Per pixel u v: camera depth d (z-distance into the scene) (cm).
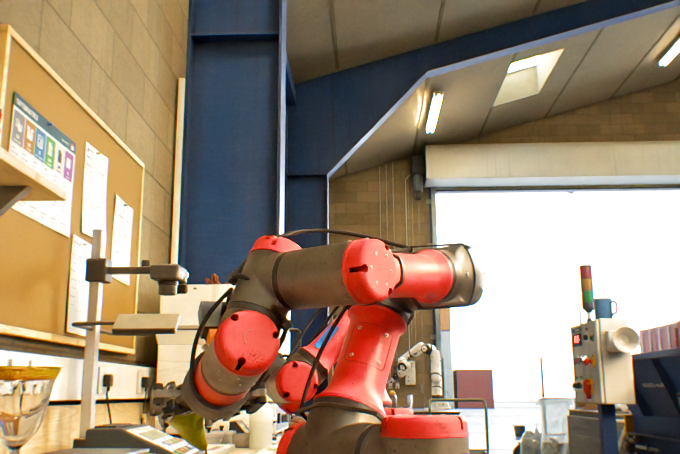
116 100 283.5
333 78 927.4
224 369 74.7
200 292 303.3
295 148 909.6
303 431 85.2
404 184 1360.9
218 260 383.3
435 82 1056.4
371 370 88.5
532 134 1372.8
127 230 284.6
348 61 909.4
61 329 221.9
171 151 364.0
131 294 289.0
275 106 400.2
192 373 83.7
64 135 225.5
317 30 812.3
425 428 74.6
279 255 79.5
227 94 402.7
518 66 1231.6
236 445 246.2
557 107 1339.6
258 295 78.1
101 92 267.3
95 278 224.9
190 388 83.9
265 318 75.5
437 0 824.6
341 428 82.8
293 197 896.4
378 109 916.6
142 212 315.0
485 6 872.2
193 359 84.0
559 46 1059.3
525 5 900.0
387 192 1358.8
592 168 1287.1
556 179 1301.2
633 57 1195.8
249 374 74.3
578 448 854.9
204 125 399.3
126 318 204.9
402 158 1369.7
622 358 320.5
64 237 225.0
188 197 391.0
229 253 383.8
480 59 926.5
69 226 228.1
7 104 189.9
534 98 1252.8
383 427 77.8
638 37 1115.1
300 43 829.8
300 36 814.4
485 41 930.9
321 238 884.4
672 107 1374.5
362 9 796.1
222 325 74.1
